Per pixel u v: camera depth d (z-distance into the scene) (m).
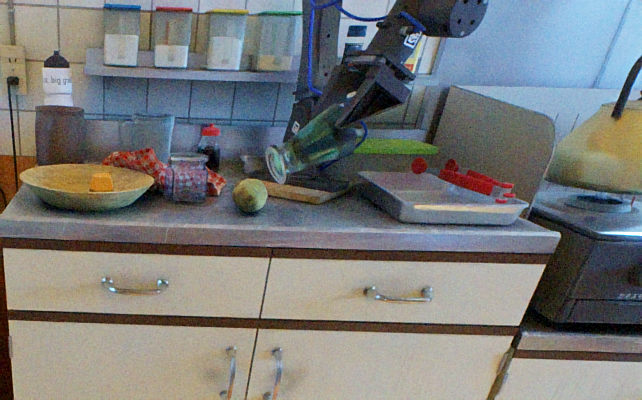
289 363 1.050
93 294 0.980
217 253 0.943
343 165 1.383
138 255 0.945
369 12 1.246
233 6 1.238
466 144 1.228
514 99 1.311
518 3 1.239
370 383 1.073
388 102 0.884
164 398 1.089
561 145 1.067
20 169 1.401
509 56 1.287
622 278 0.963
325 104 0.943
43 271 0.959
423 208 0.948
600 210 1.058
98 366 1.053
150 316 1.002
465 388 1.078
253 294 0.981
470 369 1.058
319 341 1.028
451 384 1.074
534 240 0.935
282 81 1.206
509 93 1.305
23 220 0.914
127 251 0.940
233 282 0.970
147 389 1.079
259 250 0.940
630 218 1.008
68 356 1.042
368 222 0.971
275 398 1.039
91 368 1.055
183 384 1.073
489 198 1.041
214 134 1.274
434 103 1.332
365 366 1.054
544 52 1.284
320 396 1.087
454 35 0.801
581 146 1.024
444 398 1.089
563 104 1.317
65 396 1.087
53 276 0.964
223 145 1.358
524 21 1.255
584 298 0.982
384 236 0.930
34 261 0.950
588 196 1.121
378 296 0.951
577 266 0.968
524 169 1.054
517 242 0.937
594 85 1.318
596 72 1.305
